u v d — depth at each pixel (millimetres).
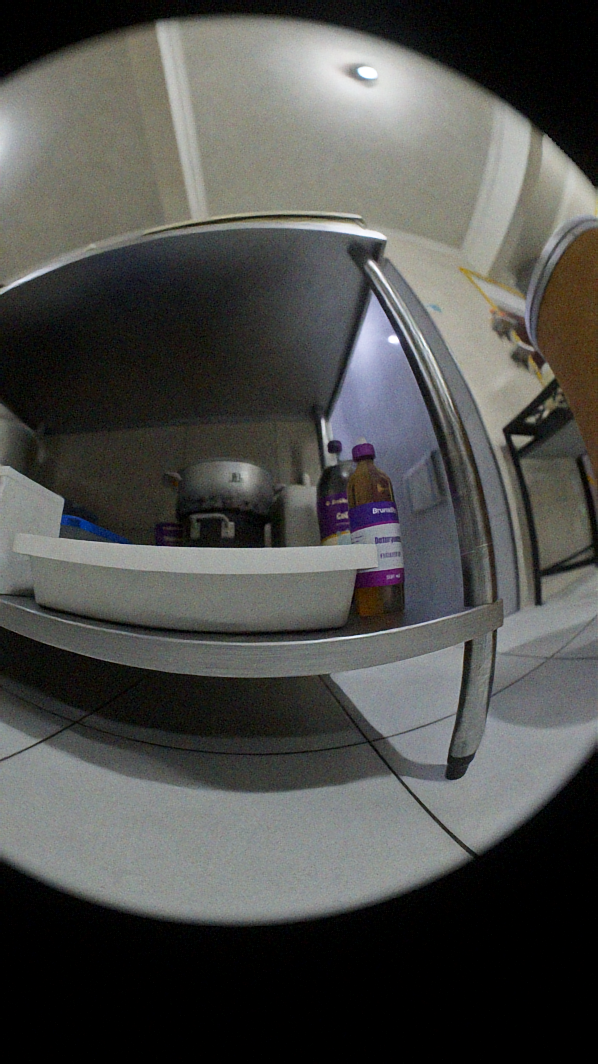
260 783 190
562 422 535
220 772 215
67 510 492
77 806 97
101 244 1957
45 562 239
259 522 644
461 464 232
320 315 610
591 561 353
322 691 494
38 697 321
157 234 417
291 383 860
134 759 222
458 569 1422
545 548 720
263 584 231
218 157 1294
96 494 984
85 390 868
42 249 1846
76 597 232
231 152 1250
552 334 226
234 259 482
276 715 395
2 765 104
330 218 444
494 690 245
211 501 600
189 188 1386
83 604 231
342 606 224
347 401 3841
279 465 977
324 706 412
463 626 170
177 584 233
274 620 224
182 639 194
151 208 1715
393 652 173
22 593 275
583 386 182
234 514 611
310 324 640
